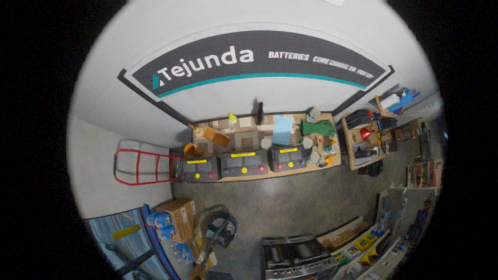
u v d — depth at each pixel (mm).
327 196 1593
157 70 237
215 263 1224
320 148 783
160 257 651
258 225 1507
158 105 420
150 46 158
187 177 537
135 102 366
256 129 802
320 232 1458
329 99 640
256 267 1306
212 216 1518
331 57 271
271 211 1556
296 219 1525
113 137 535
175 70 272
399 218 655
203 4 110
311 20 171
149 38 130
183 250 901
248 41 233
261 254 1197
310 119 773
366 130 849
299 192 1614
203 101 562
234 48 252
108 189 366
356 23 116
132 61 160
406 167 1610
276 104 700
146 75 230
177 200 1420
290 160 599
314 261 761
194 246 1094
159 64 219
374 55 204
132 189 719
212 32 185
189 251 952
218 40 214
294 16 169
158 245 707
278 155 599
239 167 553
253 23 179
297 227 1495
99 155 323
